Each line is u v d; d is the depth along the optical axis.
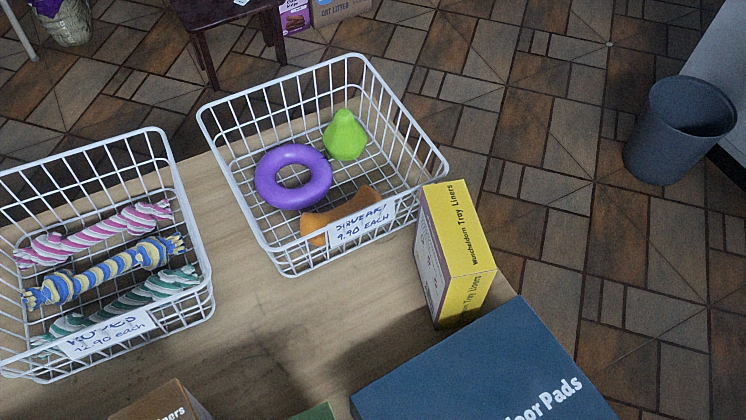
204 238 0.834
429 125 2.000
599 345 1.561
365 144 0.890
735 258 1.720
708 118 1.788
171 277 0.748
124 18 2.296
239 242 0.831
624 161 1.907
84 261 0.810
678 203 1.830
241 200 0.717
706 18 2.353
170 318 0.764
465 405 0.629
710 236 1.763
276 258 0.817
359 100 0.994
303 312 0.772
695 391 1.495
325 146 0.886
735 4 1.611
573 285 1.662
